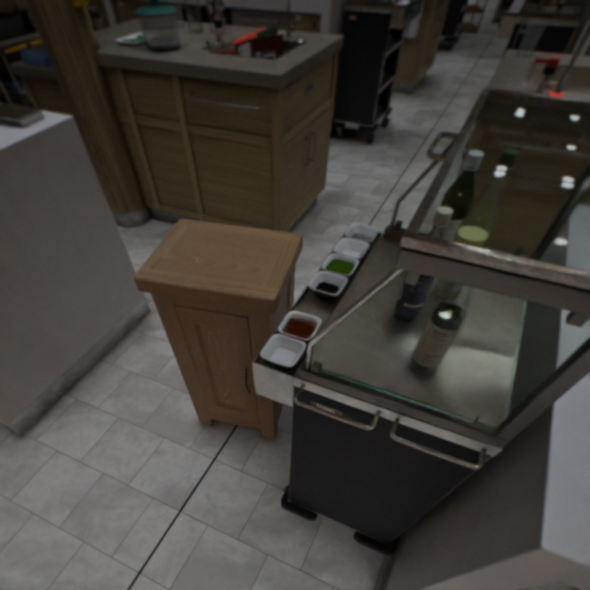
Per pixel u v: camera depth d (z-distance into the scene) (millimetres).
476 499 735
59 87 2210
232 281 966
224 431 1667
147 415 1723
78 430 1681
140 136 2225
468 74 4658
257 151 2000
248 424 1576
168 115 2057
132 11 3238
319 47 1923
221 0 1881
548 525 470
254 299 937
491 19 6450
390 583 1168
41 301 1502
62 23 1789
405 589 972
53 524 1434
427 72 4727
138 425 1692
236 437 1648
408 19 2825
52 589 1302
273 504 1468
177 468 1565
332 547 1370
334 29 2839
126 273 1860
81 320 1718
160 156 2283
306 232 2605
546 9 2417
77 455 1607
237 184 2206
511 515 564
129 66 1912
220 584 1303
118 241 1739
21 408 1606
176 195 2463
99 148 2242
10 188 1245
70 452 1616
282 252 1039
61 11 1758
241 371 1259
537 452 565
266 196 2186
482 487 730
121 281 1850
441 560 790
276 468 1558
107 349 1944
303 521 1428
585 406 575
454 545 750
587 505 484
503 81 1561
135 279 986
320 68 2025
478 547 633
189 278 976
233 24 3003
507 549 533
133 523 1432
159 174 2390
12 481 1541
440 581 746
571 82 1712
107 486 1522
